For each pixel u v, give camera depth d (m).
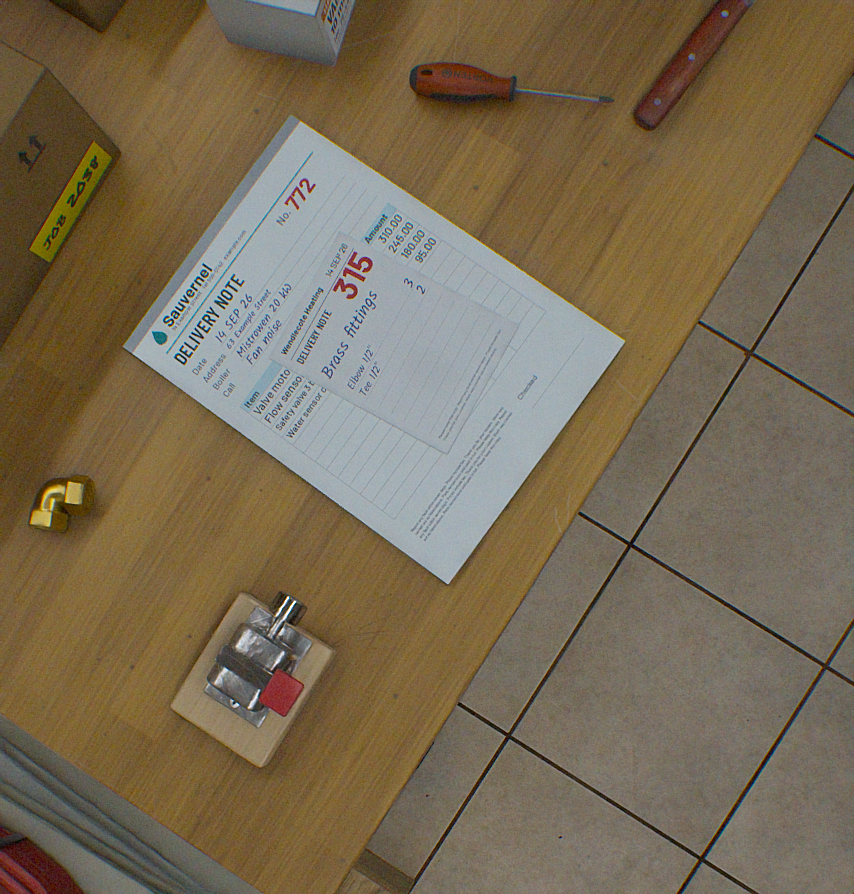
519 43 0.924
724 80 0.904
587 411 0.911
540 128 0.920
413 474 0.918
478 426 0.913
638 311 0.908
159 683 0.945
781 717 1.682
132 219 0.957
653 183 0.909
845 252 1.687
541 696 1.722
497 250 0.922
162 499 0.948
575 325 0.906
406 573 0.924
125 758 0.946
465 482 0.913
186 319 0.942
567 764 1.715
